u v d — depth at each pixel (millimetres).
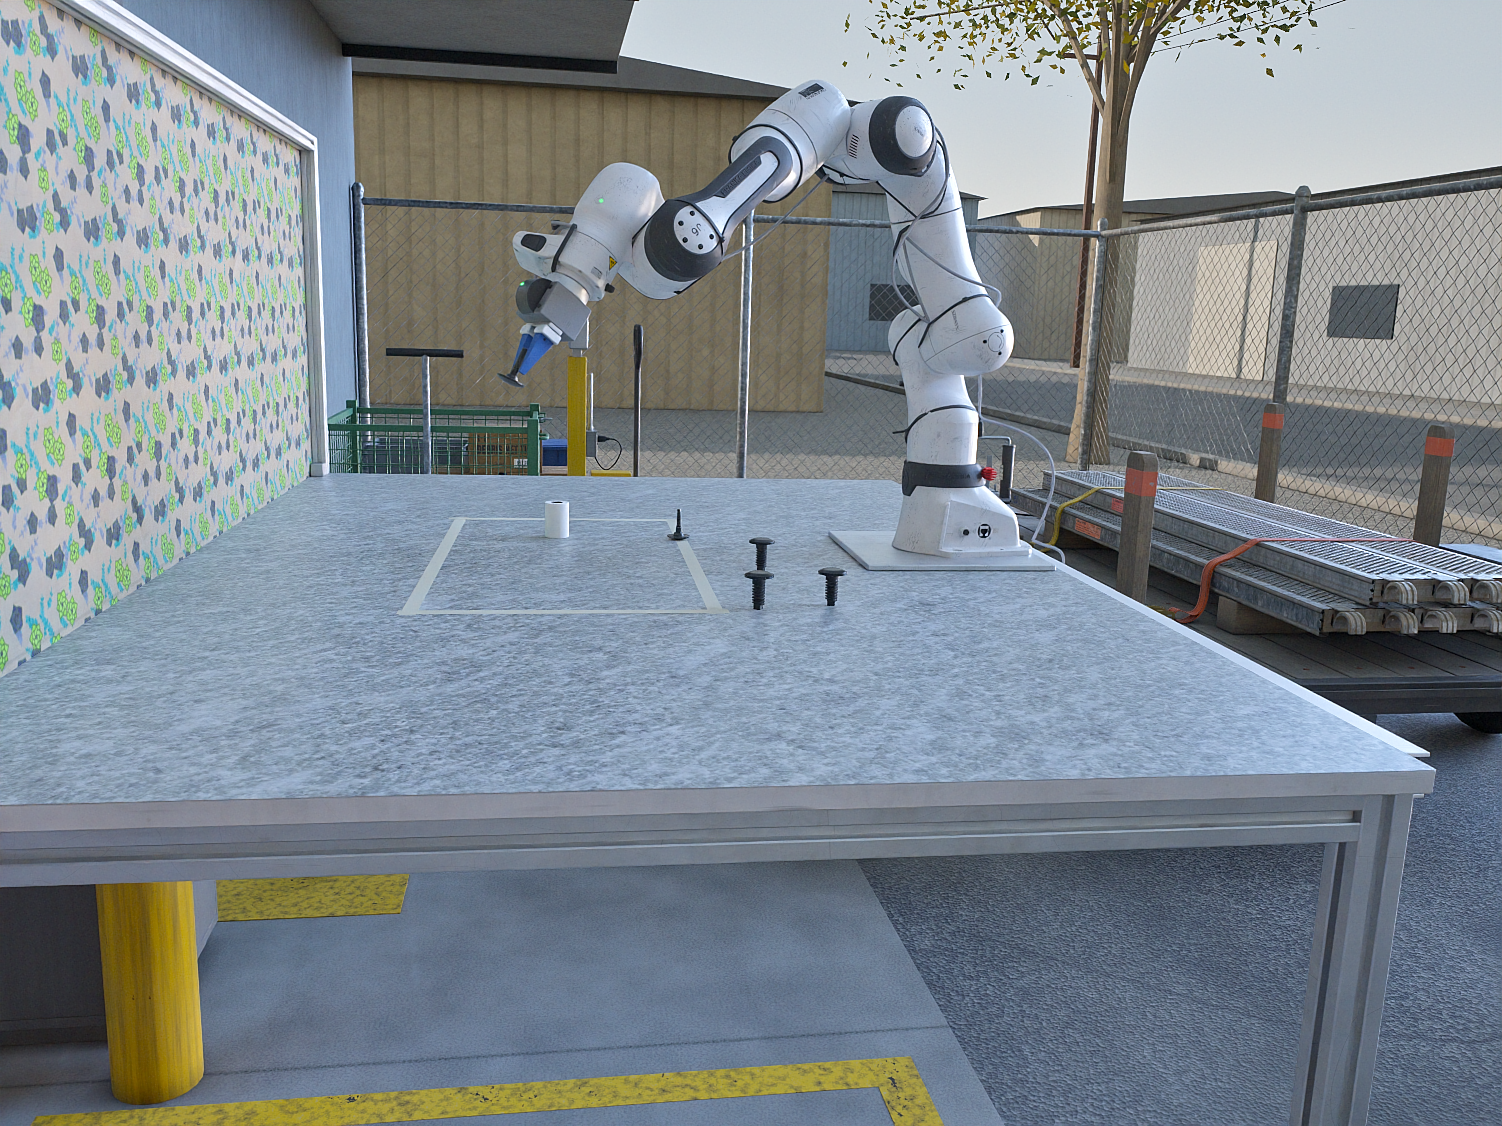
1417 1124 2082
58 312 1357
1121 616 1633
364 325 7006
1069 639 1505
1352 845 1118
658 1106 2065
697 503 2481
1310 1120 1180
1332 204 5348
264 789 965
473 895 2782
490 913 2702
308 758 1033
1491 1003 2469
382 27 6196
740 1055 2214
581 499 2483
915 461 1977
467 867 992
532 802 979
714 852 1021
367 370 7066
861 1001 2402
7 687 1192
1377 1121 2087
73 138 1397
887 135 1732
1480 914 2848
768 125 1686
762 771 1037
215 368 1962
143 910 1963
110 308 1512
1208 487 4611
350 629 1443
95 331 1464
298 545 1926
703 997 2398
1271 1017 2393
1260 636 3383
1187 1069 2216
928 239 1869
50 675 1234
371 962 2485
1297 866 3072
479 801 973
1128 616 1634
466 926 2642
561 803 983
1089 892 2895
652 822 1008
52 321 1342
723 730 1136
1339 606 3018
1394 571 3097
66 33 1377
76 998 2154
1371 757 1120
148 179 1647
